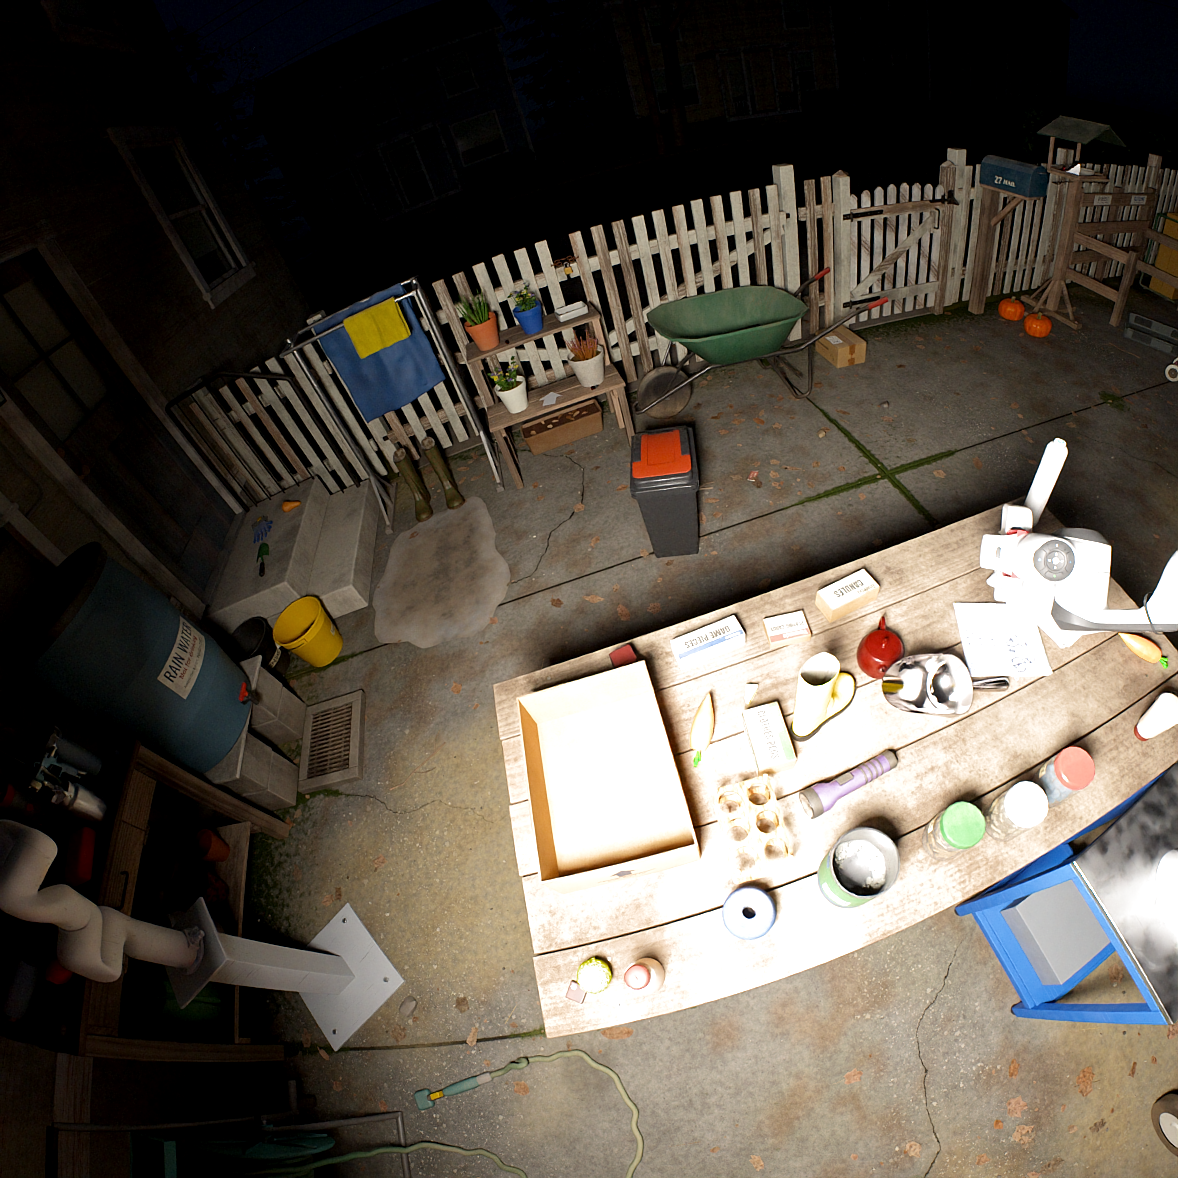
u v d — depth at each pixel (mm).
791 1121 964
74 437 1858
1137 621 548
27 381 1634
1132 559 1623
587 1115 1103
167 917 1362
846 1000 1136
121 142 2162
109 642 1314
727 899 733
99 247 2050
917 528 2084
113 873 1098
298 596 2561
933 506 2132
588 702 1058
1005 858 663
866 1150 850
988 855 677
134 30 2172
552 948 795
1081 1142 626
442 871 1709
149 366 2448
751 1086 1058
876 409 2664
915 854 724
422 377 2826
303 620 2566
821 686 748
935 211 2605
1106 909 598
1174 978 464
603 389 2631
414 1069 1270
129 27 2110
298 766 2161
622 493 2740
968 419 2426
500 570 2608
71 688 1244
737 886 787
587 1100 1132
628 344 3139
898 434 2490
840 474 2416
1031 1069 820
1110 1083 690
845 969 1192
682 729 1000
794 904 740
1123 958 551
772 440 2709
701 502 2542
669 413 3033
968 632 920
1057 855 1051
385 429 3300
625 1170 976
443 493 3203
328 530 2991
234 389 3355
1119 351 2466
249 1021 1437
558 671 1166
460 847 1755
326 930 1629
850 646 1005
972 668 873
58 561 1565
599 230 2586
